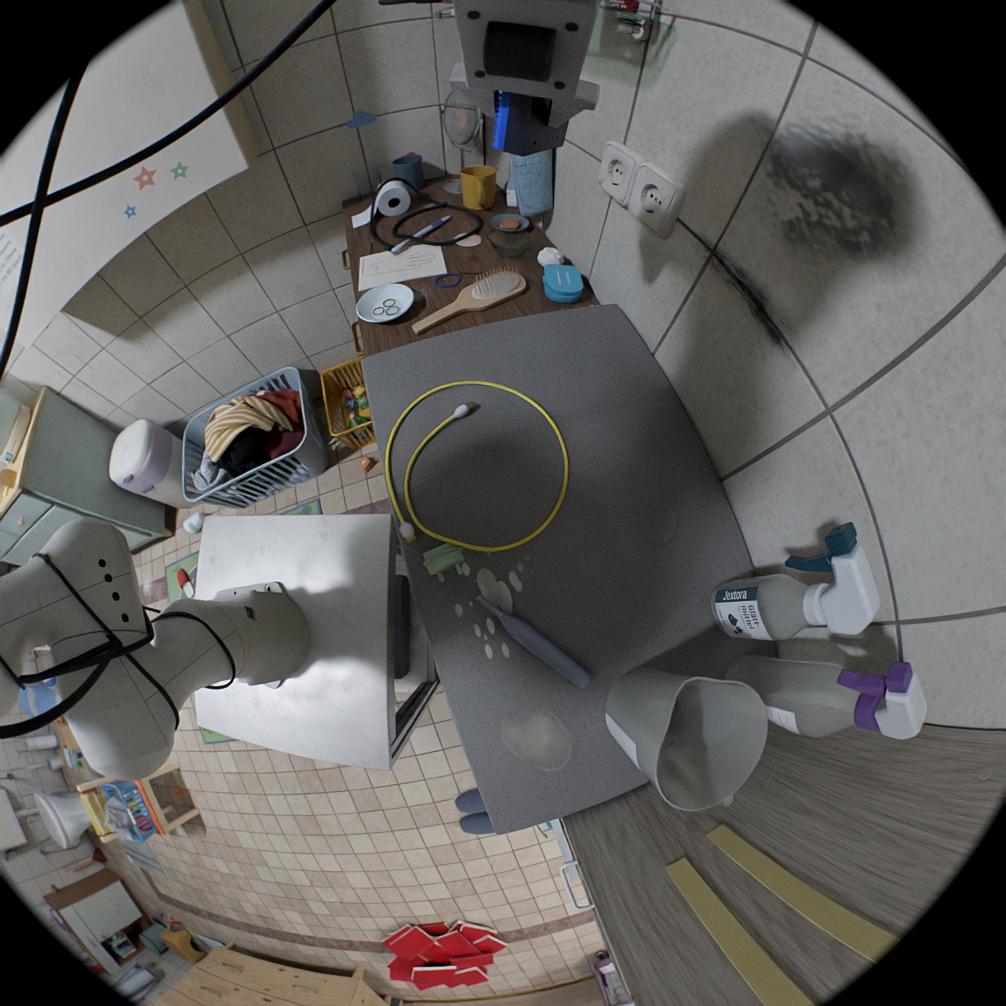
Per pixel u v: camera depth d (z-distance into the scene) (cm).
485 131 52.2
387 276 50.9
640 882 15.1
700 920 8.8
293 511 123.8
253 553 53.8
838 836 7.9
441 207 58.2
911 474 12.3
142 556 120.3
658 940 8.7
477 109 38.1
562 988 58.2
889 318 10.1
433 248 52.8
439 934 74.5
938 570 10.2
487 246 53.1
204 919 62.0
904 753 8.7
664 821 21.3
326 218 65.7
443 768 99.7
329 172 53.0
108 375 69.7
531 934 74.8
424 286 50.2
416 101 40.8
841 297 13.6
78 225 19.4
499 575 34.1
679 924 9.3
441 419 38.7
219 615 33.2
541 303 48.6
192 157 25.5
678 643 31.7
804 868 7.6
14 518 46.9
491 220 53.9
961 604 7.5
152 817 63.1
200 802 90.0
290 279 79.5
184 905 63.2
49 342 42.1
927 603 11.2
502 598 33.4
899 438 12.8
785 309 19.6
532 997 56.2
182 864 75.5
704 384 34.7
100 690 13.9
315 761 99.6
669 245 29.4
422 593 33.8
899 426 12.5
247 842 86.2
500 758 29.3
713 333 29.9
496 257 52.1
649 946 8.4
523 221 54.4
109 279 44.0
